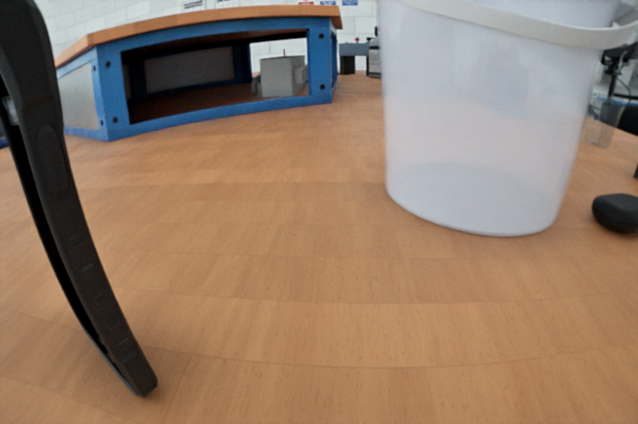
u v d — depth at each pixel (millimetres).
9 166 543
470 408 115
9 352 130
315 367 140
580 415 101
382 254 214
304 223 254
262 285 191
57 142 69
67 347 140
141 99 1252
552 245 213
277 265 207
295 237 236
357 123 554
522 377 124
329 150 417
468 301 171
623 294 158
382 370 137
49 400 110
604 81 3038
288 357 145
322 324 163
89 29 3458
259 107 688
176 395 124
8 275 193
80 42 472
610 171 363
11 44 52
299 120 589
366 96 851
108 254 221
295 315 169
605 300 157
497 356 137
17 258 215
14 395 110
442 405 118
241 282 193
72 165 456
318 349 149
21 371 121
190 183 337
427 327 157
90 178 383
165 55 1217
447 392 124
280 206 281
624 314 144
